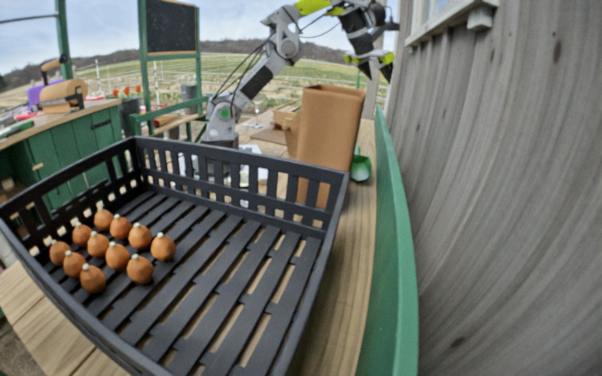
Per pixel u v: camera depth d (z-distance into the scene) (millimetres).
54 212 319
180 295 301
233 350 230
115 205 440
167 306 273
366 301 291
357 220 440
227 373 211
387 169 433
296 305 278
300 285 303
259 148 737
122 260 299
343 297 299
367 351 209
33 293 272
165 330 245
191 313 266
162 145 416
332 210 342
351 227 422
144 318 255
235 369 218
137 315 263
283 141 785
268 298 287
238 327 254
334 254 366
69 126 1111
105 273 307
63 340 225
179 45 1665
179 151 406
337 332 257
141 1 1172
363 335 251
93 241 309
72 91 1065
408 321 159
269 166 349
